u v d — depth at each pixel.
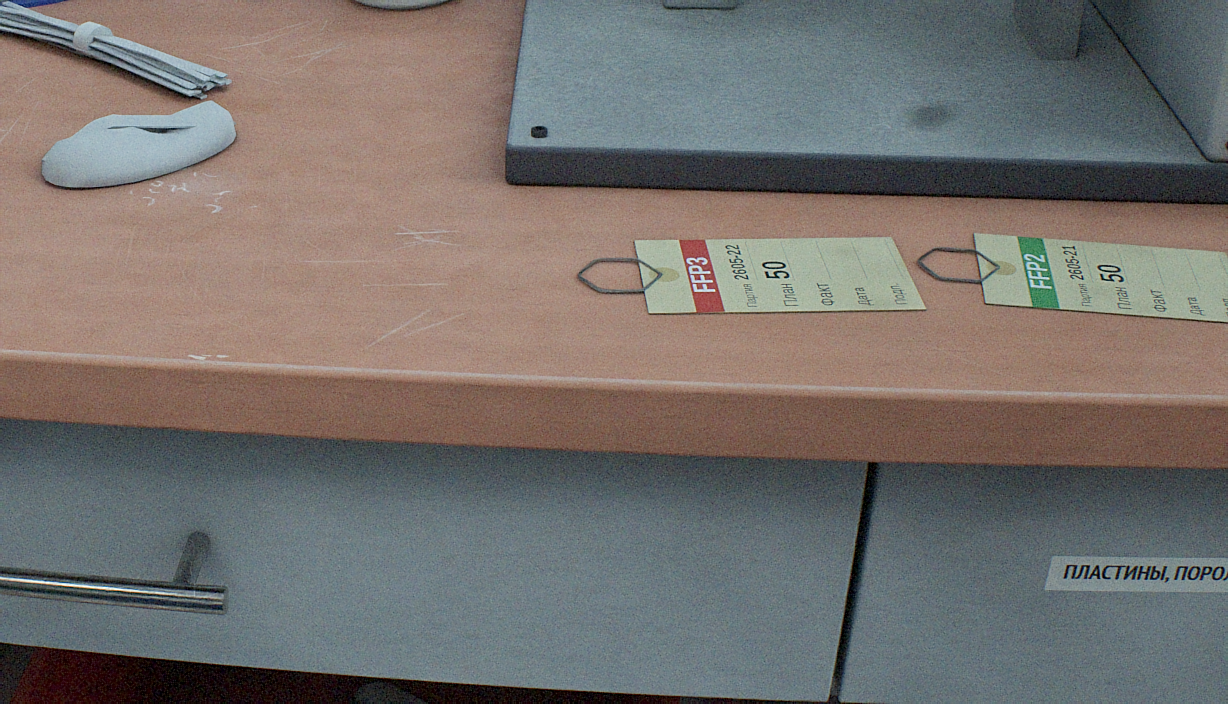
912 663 0.651
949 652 0.645
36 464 0.695
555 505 0.651
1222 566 0.600
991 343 0.587
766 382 0.578
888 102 0.742
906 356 0.584
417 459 0.654
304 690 1.198
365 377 0.606
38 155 0.802
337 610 0.698
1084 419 0.552
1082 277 0.621
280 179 0.759
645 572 0.657
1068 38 0.767
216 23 0.953
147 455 0.681
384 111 0.821
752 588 0.650
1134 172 0.669
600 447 0.599
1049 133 0.700
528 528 0.658
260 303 0.657
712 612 0.659
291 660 0.716
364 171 0.760
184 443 0.674
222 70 0.886
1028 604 0.626
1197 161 0.664
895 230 0.671
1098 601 0.619
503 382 0.595
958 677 0.649
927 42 0.805
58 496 0.701
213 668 1.227
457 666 0.699
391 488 0.663
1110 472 0.592
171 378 0.624
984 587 0.627
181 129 0.787
